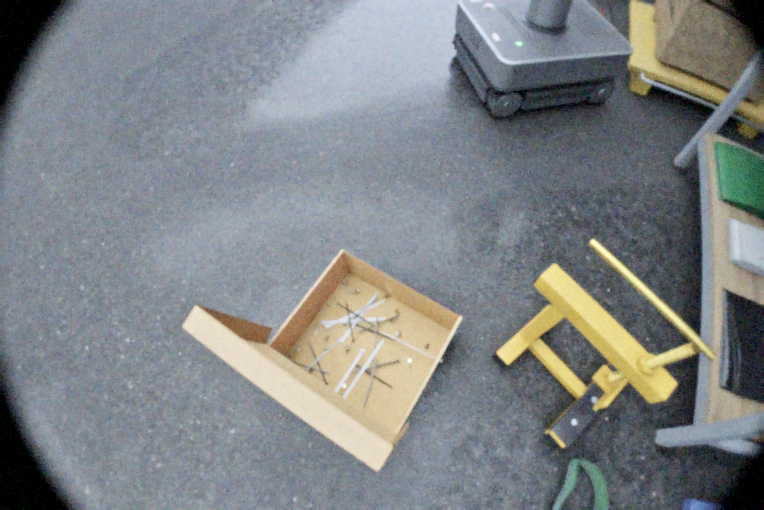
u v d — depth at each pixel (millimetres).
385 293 1163
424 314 1116
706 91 1502
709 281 975
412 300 1076
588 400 955
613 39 1404
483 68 1452
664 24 1566
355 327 1109
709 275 984
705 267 1016
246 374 569
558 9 1325
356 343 1086
